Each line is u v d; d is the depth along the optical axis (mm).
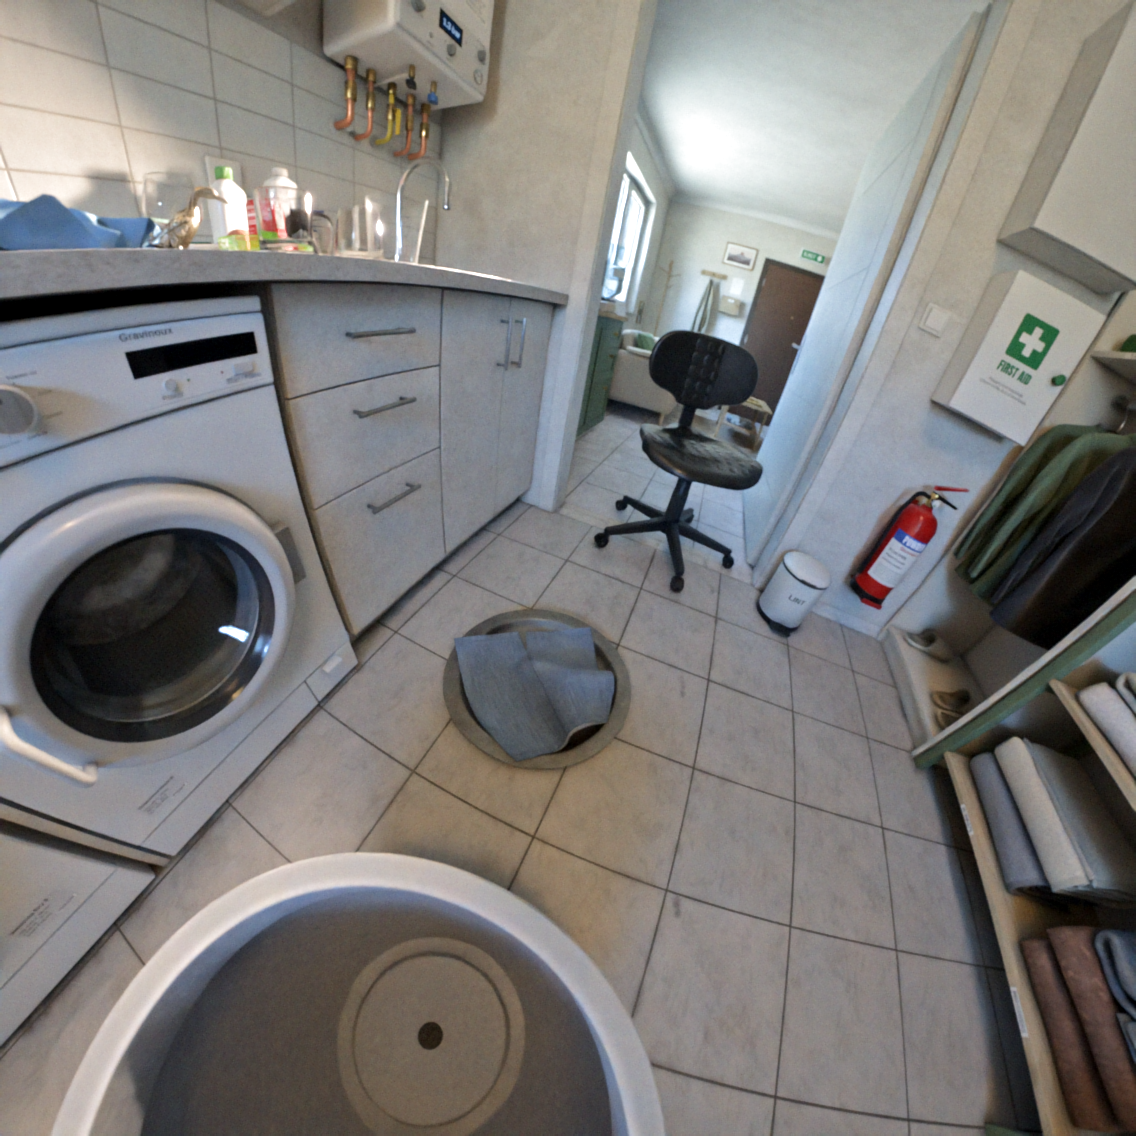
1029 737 662
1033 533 698
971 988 389
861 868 620
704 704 969
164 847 396
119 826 322
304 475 557
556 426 1390
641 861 630
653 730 884
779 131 1615
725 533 1777
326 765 658
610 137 738
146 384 264
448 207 768
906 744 911
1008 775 576
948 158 479
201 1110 139
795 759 853
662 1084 327
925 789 785
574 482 1918
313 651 691
